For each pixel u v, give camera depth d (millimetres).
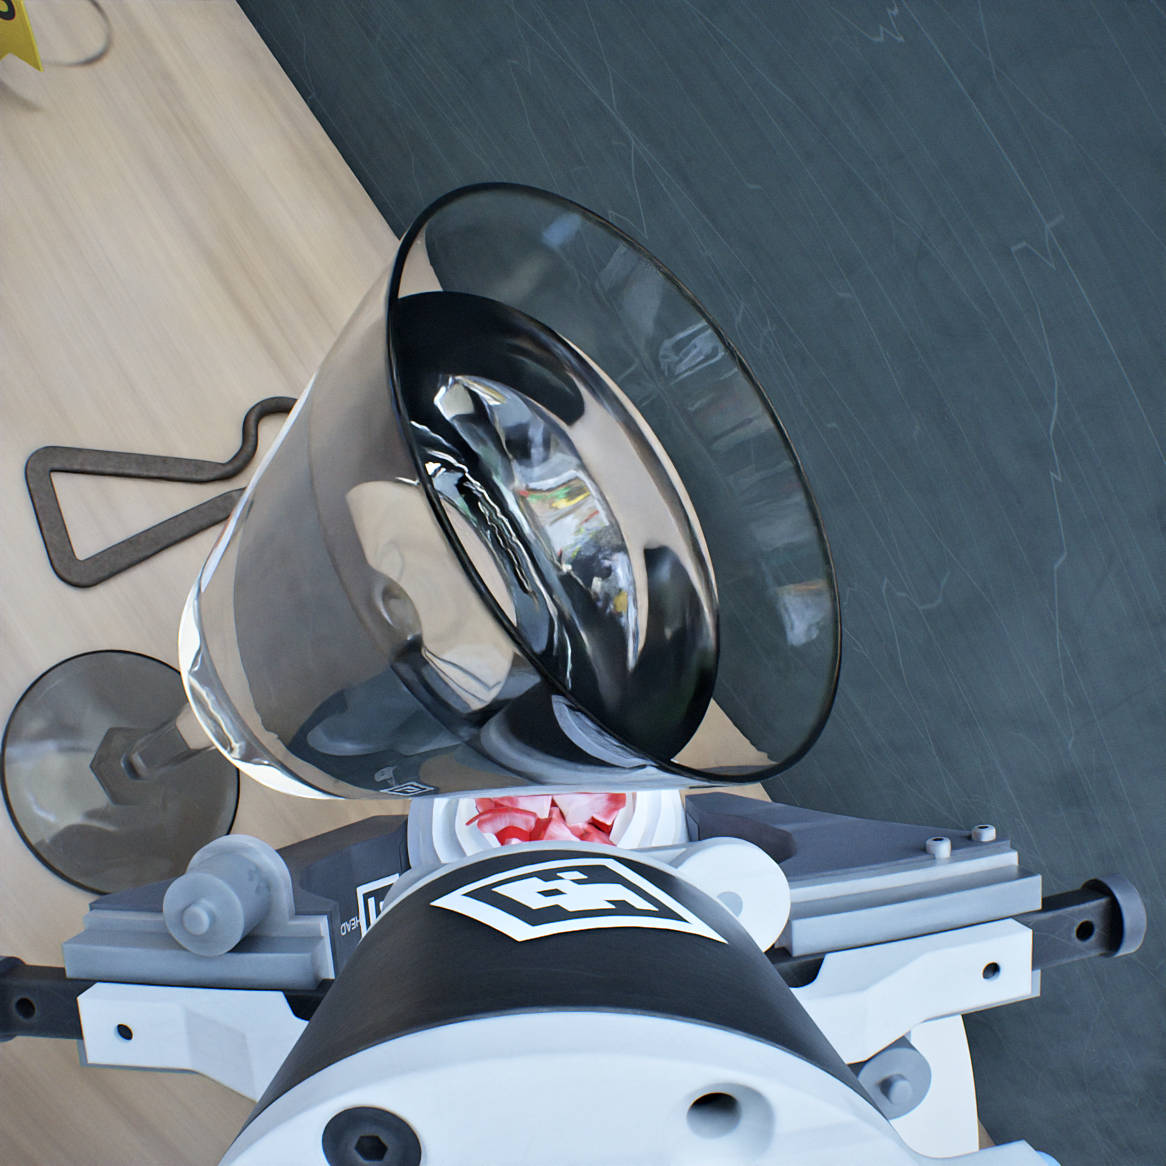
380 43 357
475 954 60
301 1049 56
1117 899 106
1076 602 327
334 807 259
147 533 244
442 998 52
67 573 219
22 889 179
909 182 289
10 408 224
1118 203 257
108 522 238
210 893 101
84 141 276
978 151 272
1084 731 348
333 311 346
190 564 254
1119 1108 431
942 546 346
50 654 209
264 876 113
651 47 308
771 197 316
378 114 375
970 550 341
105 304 262
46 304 244
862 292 317
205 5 357
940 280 300
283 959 105
